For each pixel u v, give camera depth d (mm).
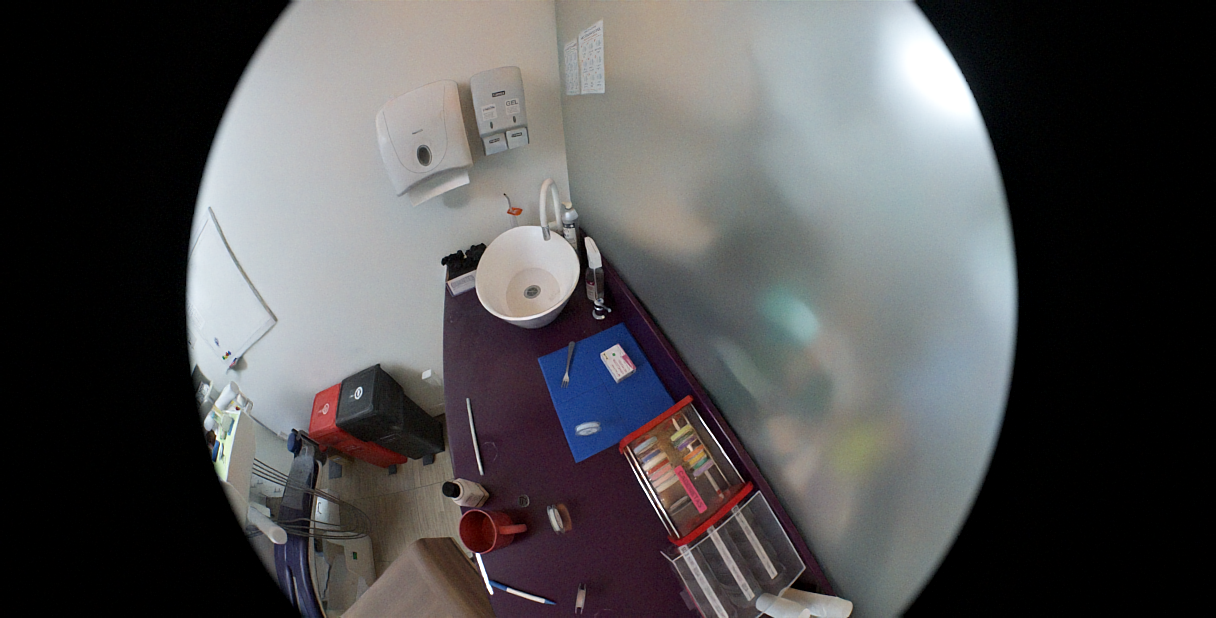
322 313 591
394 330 868
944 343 57
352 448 747
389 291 760
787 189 193
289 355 519
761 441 326
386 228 626
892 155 76
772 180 206
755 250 264
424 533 814
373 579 445
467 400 536
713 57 191
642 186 451
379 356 887
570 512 383
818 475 209
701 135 272
